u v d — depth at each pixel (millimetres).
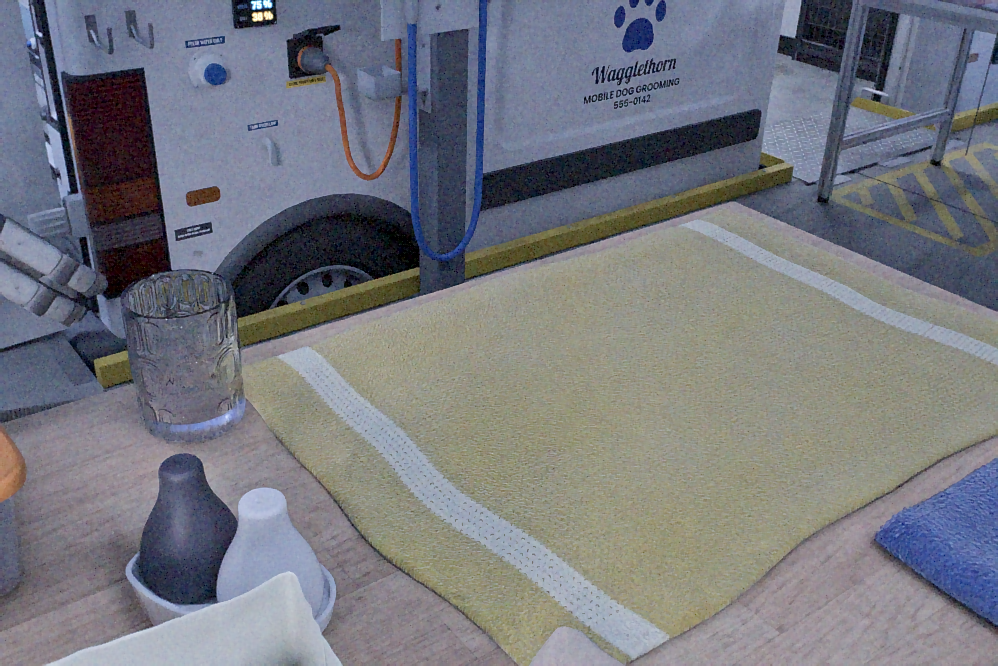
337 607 620
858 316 959
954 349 911
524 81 2979
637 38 3180
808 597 640
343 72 2733
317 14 2620
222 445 761
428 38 2437
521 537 675
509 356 878
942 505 689
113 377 2393
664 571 651
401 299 2823
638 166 3390
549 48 2985
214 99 2546
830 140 3444
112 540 667
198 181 2609
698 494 720
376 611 619
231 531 612
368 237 3015
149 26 2253
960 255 3190
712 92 3495
